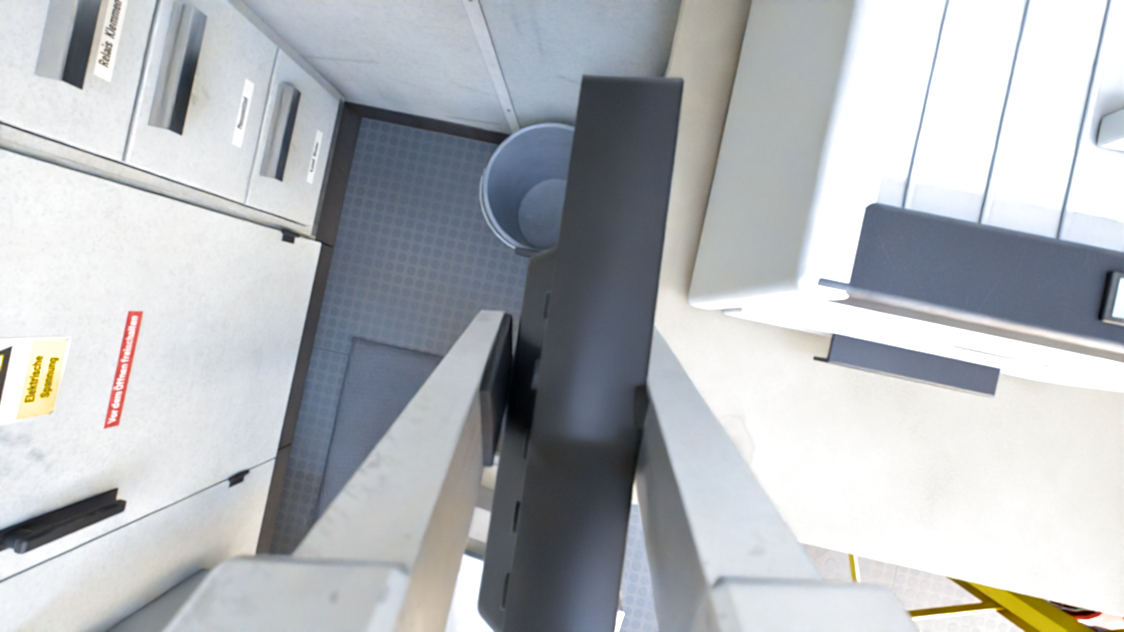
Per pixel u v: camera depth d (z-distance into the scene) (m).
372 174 1.188
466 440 0.065
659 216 0.079
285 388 1.068
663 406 0.069
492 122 1.045
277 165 0.850
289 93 0.848
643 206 0.080
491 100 0.931
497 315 0.099
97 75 0.559
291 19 0.782
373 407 1.179
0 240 0.502
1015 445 0.399
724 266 0.307
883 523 0.403
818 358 0.356
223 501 0.942
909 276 0.190
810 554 1.139
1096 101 0.214
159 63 0.629
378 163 1.187
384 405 1.178
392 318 1.183
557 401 0.078
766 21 0.335
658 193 0.080
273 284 0.951
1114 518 0.396
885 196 0.220
